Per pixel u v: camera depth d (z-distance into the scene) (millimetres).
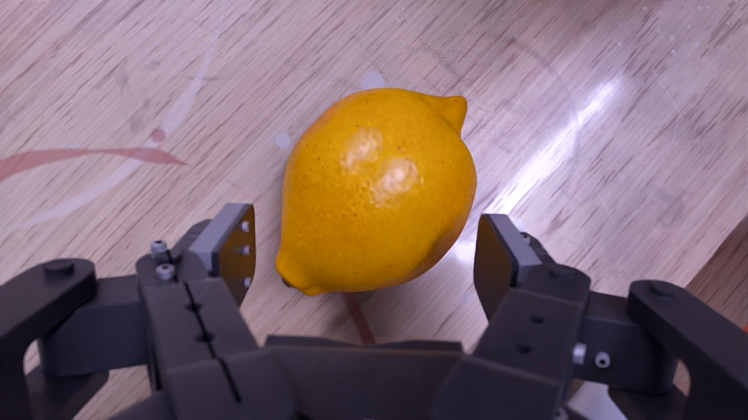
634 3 236
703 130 233
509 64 231
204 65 226
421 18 231
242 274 138
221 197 222
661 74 234
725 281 228
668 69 234
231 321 77
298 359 79
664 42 235
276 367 63
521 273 117
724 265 229
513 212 227
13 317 84
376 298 222
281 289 221
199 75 226
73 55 224
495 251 132
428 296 223
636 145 231
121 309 100
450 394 60
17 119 221
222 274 118
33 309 86
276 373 62
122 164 222
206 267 115
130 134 223
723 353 84
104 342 101
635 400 103
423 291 223
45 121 222
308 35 229
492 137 229
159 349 69
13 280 95
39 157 220
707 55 235
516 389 61
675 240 229
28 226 218
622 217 228
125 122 223
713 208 230
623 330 103
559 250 226
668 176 231
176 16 227
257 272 221
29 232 218
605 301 111
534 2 234
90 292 100
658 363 102
